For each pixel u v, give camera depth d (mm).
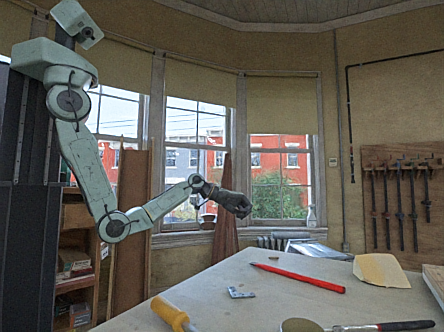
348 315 465
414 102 2378
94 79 727
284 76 2776
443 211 2173
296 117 2713
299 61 2837
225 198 915
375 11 2582
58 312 1152
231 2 2516
